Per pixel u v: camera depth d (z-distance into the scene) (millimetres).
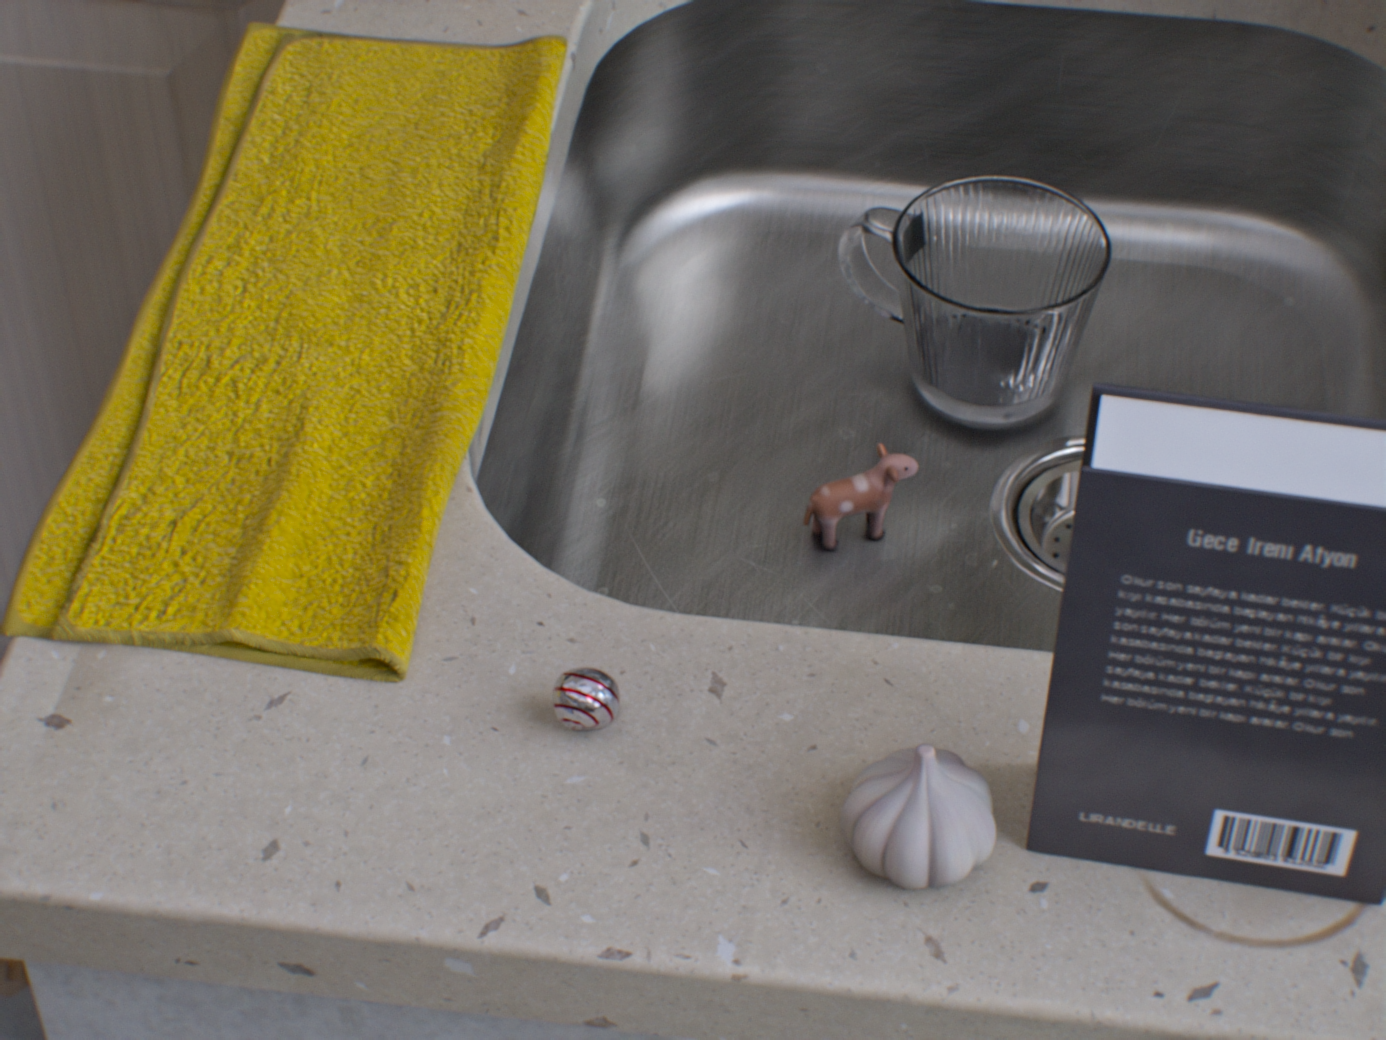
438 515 1014
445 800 932
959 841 883
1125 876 909
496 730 954
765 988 883
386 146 1186
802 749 948
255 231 1143
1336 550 789
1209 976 880
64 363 1684
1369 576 794
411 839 919
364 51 1236
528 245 1172
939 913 898
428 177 1170
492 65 1228
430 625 990
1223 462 793
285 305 1109
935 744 950
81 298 1642
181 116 1532
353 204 1157
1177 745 863
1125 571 812
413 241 1139
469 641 984
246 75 1228
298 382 1074
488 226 1139
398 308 1108
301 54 1236
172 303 1111
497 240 1131
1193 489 783
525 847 917
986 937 891
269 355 1088
